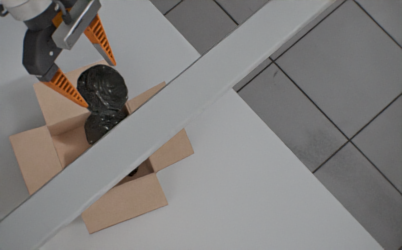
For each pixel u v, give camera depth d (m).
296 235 1.952
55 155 1.877
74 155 1.965
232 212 1.958
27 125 1.984
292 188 1.979
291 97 2.900
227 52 0.925
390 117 2.901
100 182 0.882
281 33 0.934
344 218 1.968
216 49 0.926
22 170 1.847
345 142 2.871
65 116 1.907
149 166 1.938
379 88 2.925
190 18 2.953
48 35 1.568
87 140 1.932
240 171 1.983
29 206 0.872
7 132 1.977
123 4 2.072
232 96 2.028
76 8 1.541
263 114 2.880
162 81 2.028
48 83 1.595
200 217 1.951
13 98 1.999
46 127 1.892
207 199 1.962
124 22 2.061
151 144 0.895
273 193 1.974
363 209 2.815
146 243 1.930
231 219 1.954
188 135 1.998
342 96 2.910
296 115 2.885
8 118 1.986
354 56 2.949
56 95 1.906
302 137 2.867
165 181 1.968
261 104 2.888
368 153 2.865
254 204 1.965
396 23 2.989
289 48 2.946
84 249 1.919
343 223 1.965
